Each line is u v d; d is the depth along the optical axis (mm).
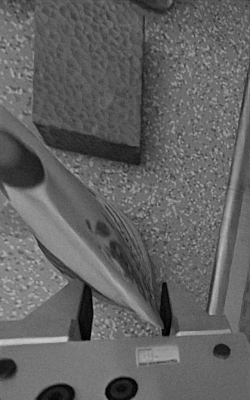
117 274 67
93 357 79
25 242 213
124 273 75
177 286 135
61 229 66
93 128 199
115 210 130
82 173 227
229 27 274
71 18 192
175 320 109
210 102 268
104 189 234
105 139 203
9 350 74
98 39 199
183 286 262
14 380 68
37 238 100
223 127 274
